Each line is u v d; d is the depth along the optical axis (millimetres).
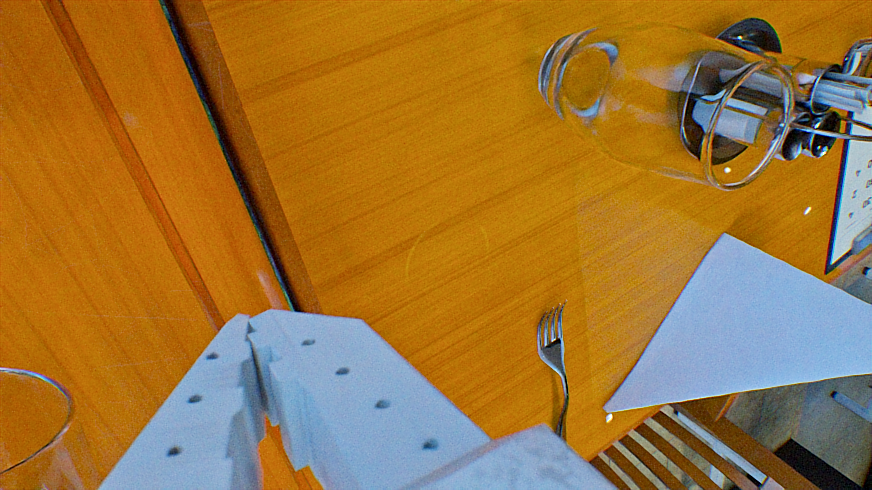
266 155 317
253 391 96
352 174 347
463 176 388
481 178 396
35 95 158
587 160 439
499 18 355
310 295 366
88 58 166
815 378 471
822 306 488
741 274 542
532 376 510
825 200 651
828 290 493
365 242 371
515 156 403
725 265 555
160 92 178
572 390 548
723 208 555
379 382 85
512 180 411
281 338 97
